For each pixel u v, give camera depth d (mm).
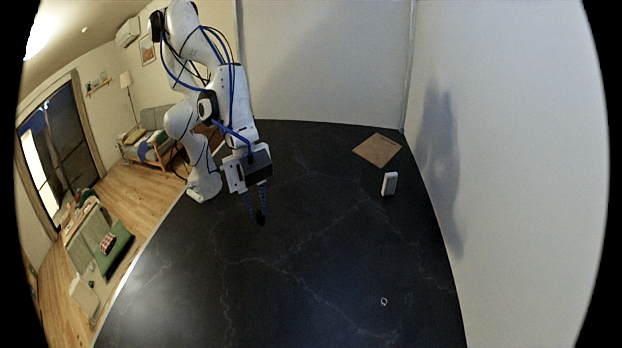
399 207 729
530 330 105
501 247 269
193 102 643
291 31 1105
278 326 429
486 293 286
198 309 434
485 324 253
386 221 683
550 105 128
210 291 485
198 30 431
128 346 262
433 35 681
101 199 1814
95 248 1101
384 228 660
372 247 605
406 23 926
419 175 874
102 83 2057
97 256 989
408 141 1105
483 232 353
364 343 385
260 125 1361
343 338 401
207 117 431
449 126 595
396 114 1213
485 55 340
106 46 1960
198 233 650
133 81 2443
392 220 683
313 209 750
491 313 245
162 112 2418
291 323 437
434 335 354
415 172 894
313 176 904
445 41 576
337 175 904
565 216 86
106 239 1135
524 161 217
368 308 455
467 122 469
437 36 642
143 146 2047
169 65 535
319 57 1154
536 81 161
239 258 585
